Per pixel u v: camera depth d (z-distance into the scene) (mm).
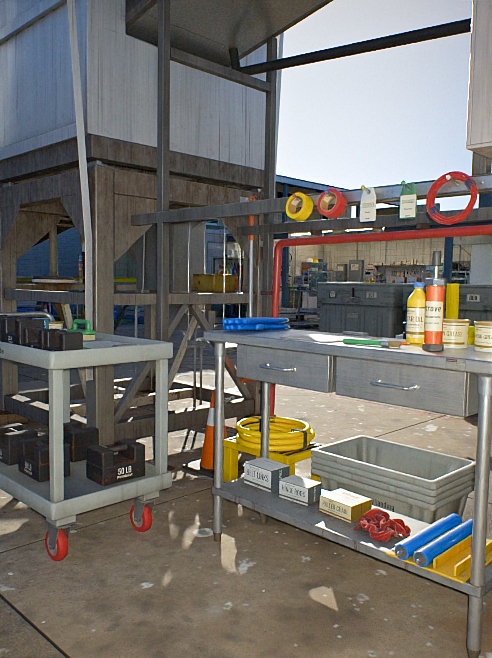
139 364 7688
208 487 3144
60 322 2875
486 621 1932
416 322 2031
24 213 4507
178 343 10348
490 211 2872
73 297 3635
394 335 8394
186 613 1949
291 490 2331
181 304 3916
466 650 1777
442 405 1737
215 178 4044
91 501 2255
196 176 3956
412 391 1804
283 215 22609
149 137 3644
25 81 3918
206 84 3931
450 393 1718
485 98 1795
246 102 4197
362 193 2357
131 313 15278
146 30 3578
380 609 1993
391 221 3254
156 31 3601
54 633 1827
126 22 3473
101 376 3465
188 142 3859
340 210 2388
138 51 3547
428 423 4683
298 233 16843
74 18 3215
